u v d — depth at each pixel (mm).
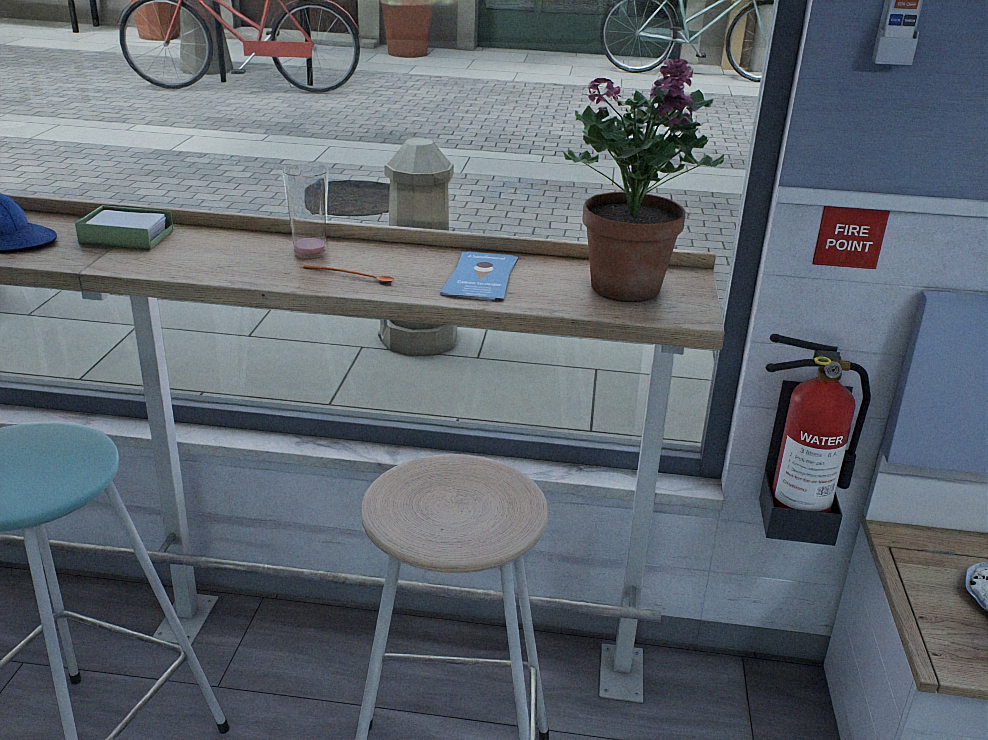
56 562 2554
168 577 2527
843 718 2150
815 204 1853
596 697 2238
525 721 1643
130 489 2408
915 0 1660
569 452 2257
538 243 1923
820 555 2228
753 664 2349
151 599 2469
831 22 1716
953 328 1882
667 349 1711
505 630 2417
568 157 1710
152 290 1760
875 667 1963
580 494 2210
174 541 2295
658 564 2301
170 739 2092
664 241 1684
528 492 1645
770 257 1920
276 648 2335
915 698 1741
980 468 1990
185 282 1747
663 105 1597
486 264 1861
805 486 1997
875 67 1741
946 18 1690
